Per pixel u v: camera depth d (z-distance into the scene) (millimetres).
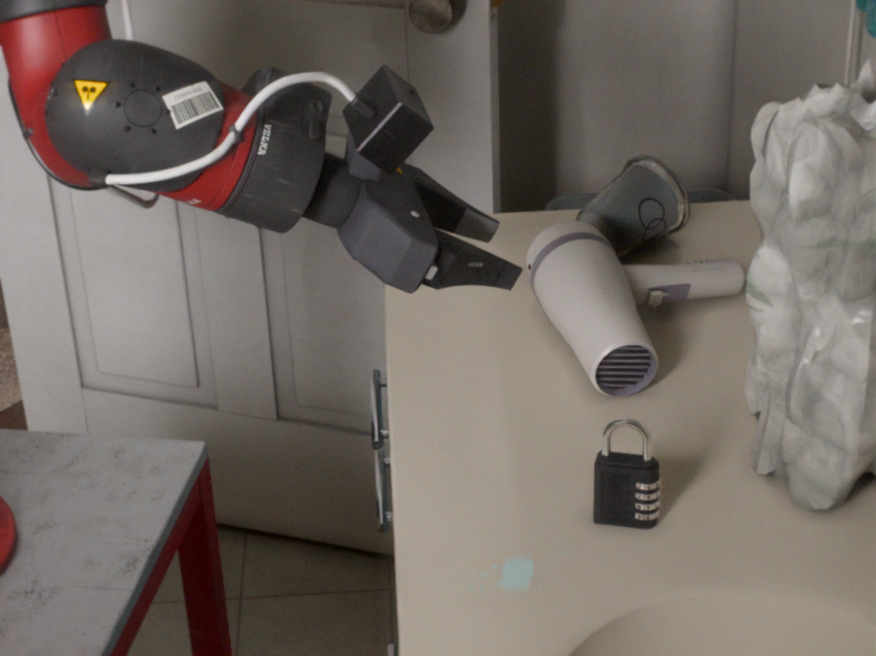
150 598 1384
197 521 1524
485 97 2244
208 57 2355
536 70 2629
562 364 1574
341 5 2249
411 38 2238
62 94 1092
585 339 1514
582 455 1444
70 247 2611
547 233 1624
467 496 1398
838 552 1317
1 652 1275
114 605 1319
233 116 1122
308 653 2510
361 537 2690
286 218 1155
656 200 1727
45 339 2708
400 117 1137
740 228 1802
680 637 1292
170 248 2541
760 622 1290
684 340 1604
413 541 1348
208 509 1531
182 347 2626
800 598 1276
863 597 1270
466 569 1314
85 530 1405
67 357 2711
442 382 1554
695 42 2620
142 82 1093
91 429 2770
